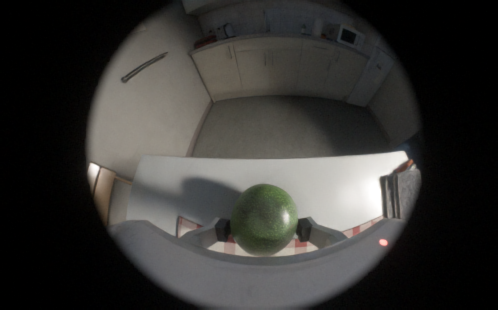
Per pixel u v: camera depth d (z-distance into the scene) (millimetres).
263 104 1329
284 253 81
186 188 141
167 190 140
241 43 723
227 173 149
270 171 143
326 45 593
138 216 106
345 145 880
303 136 1001
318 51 688
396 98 467
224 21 682
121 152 284
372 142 828
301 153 910
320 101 1283
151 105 492
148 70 369
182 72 740
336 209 100
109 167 194
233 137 1094
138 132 411
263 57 874
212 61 892
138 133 412
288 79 1108
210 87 1240
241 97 1487
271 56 855
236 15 618
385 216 61
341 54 615
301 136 1004
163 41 363
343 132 966
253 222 52
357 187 106
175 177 153
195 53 755
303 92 1314
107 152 188
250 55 856
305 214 106
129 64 203
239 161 157
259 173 144
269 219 51
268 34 606
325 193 115
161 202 128
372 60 446
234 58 885
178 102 789
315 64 844
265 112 1240
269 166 147
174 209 122
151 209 119
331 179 123
